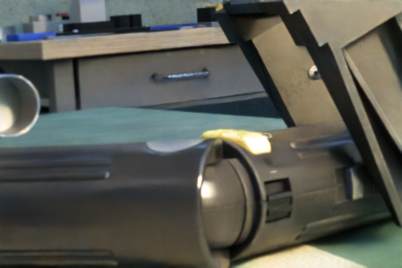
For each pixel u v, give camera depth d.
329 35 0.362
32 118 0.659
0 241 0.344
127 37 2.371
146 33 2.398
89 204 0.334
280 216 0.354
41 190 0.341
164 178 0.330
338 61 0.364
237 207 0.341
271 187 0.354
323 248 0.393
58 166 0.344
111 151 0.345
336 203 0.378
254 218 0.347
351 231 0.418
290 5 0.358
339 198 0.381
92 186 0.336
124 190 0.332
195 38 2.466
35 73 2.443
